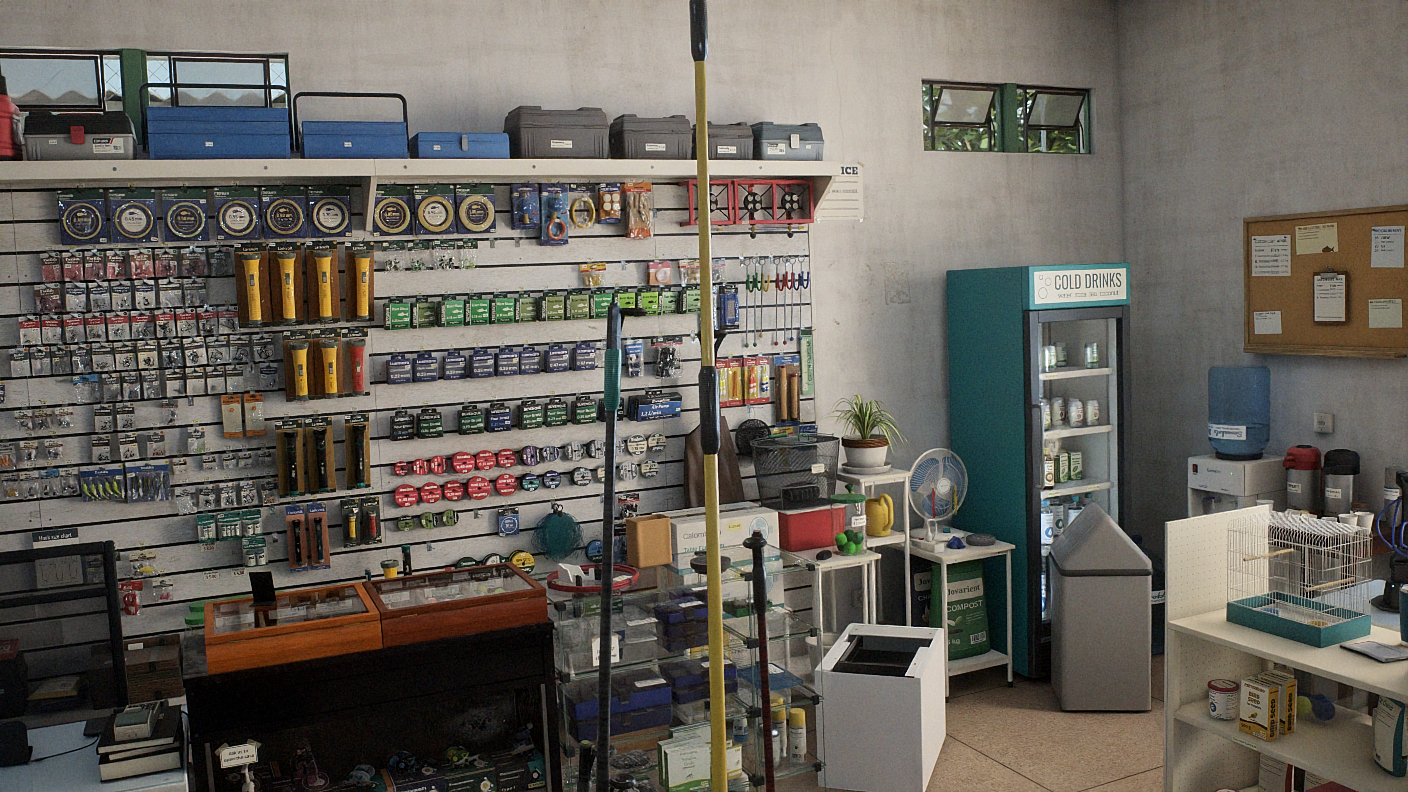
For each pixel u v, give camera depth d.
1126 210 5.936
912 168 5.400
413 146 4.237
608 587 0.272
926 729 4.091
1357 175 4.707
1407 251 4.518
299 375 4.141
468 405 4.502
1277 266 5.098
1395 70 4.507
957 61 5.470
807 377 5.184
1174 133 5.597
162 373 4.099
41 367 3.913
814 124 4.872
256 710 2.707
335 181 4.307
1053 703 4.851
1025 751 4.368
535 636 2.985
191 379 4.103
